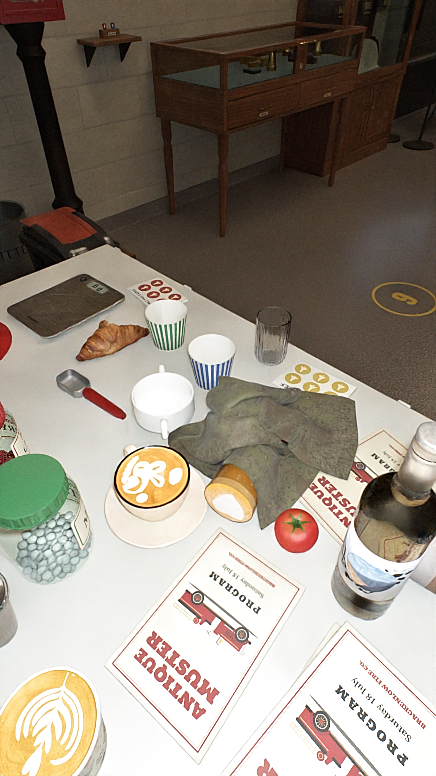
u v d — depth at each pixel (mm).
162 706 491
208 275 2619
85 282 1102
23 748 384
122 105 2687
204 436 742
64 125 2509
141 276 1157
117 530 625
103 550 622
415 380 1956
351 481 695
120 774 455
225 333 978
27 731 391
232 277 2601
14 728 393
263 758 433
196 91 2518
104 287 1084
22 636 546
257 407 688
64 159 2366
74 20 2310
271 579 587
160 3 2572
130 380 871
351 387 843
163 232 3032
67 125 2520
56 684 415
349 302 2401
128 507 597
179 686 504
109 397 838
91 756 394
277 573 593
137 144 2875
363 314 2319
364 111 3717
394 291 2474
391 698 467
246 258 2763
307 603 569
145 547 606
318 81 2869
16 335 978
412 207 3281
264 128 3599
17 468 536
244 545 621
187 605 565
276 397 728
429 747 439
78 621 556
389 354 2085
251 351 933
